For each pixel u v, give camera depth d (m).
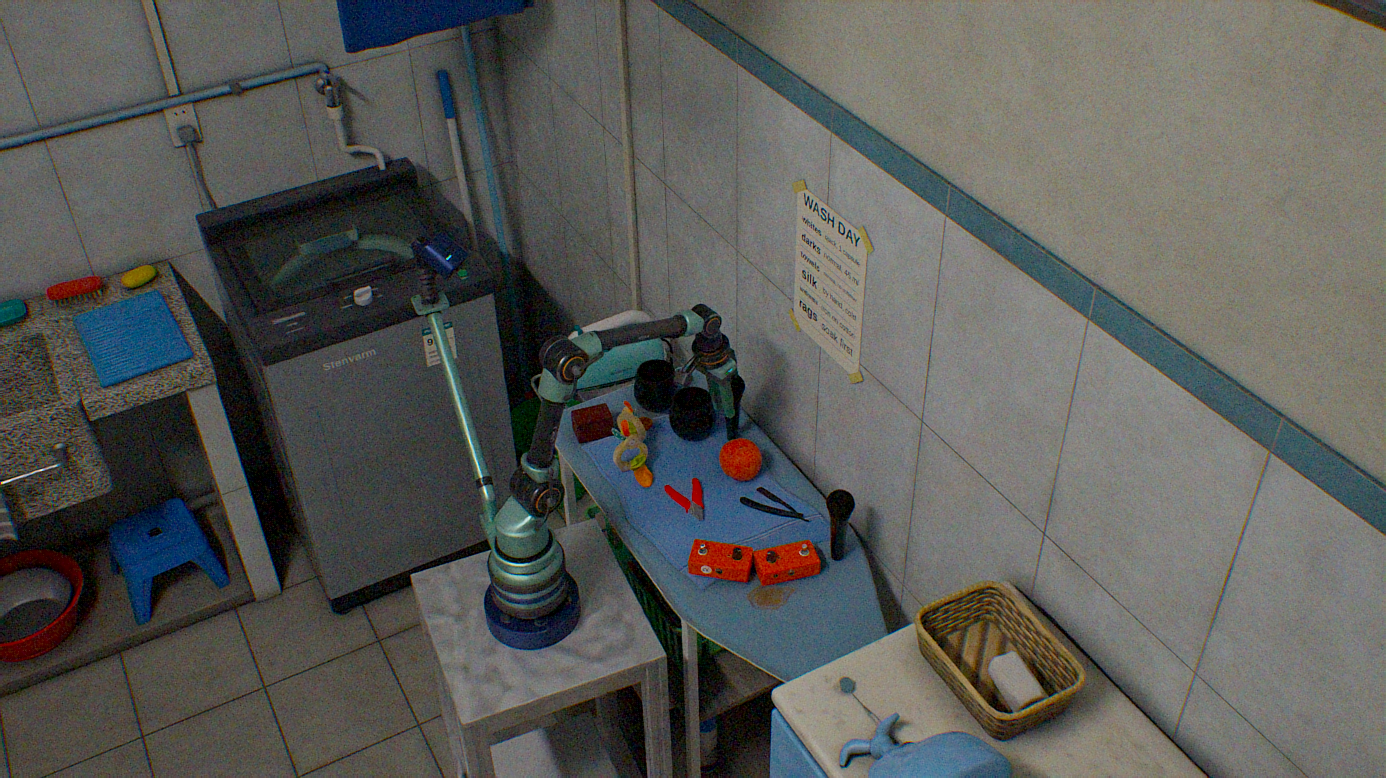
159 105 3.157
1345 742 1.565
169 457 3.733
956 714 1.890
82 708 3.283
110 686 3.333
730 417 2.511
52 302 3.270
